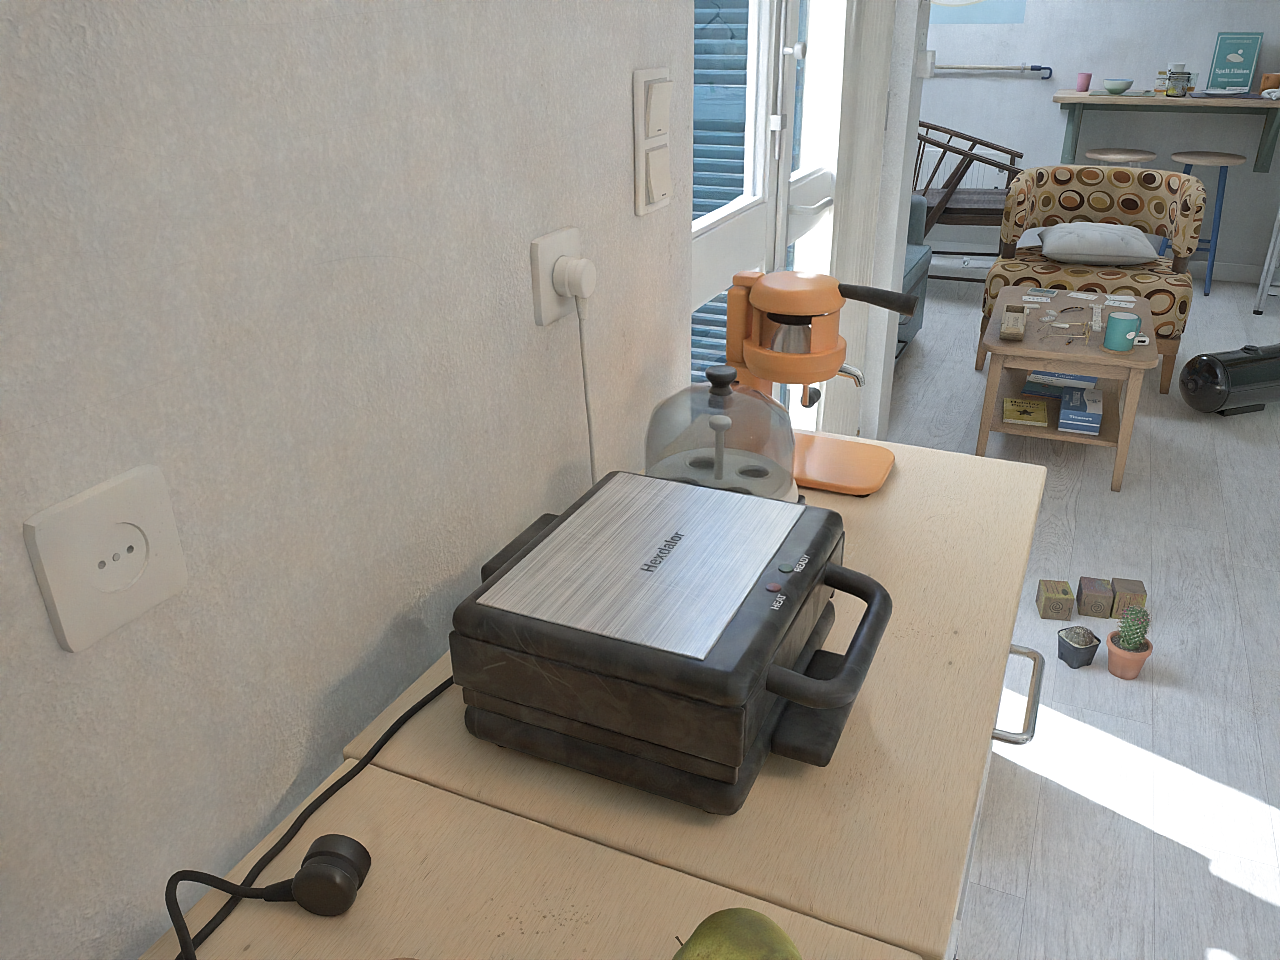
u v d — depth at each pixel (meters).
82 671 0.564
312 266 0.676
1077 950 1.548
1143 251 3.636
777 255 1.792
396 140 0.732
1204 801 1.832
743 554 0.715
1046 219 4.117
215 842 0.685
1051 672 2.188
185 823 0.656
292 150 0.642
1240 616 2.377
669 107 1.160
